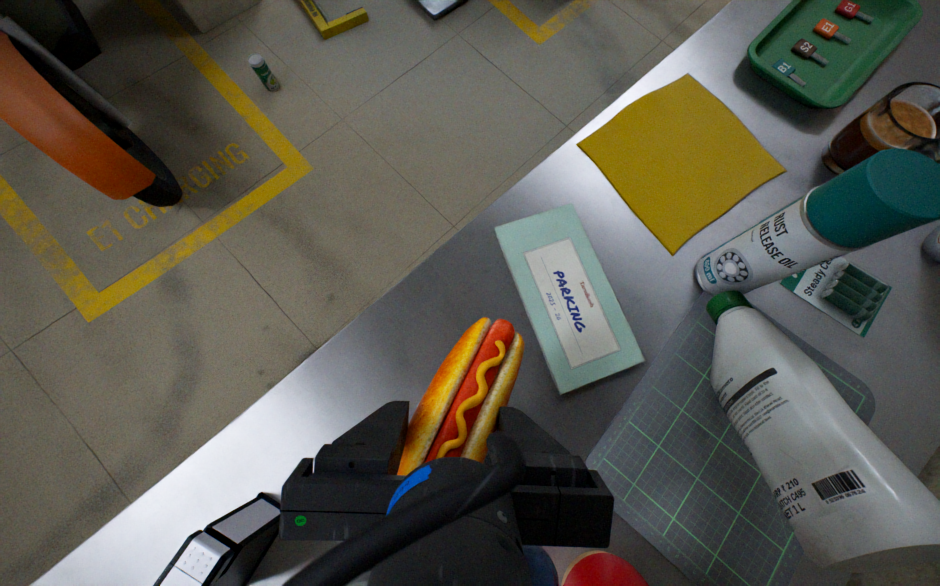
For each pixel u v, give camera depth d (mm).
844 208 308
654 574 392
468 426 253
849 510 286
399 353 440
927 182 294
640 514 403
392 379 432
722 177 521
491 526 132
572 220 486
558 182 510
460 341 284
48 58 1044
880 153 300
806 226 337
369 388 428
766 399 354
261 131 1476
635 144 531
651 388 439
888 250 503
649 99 550
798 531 322
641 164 523
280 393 423
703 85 564
